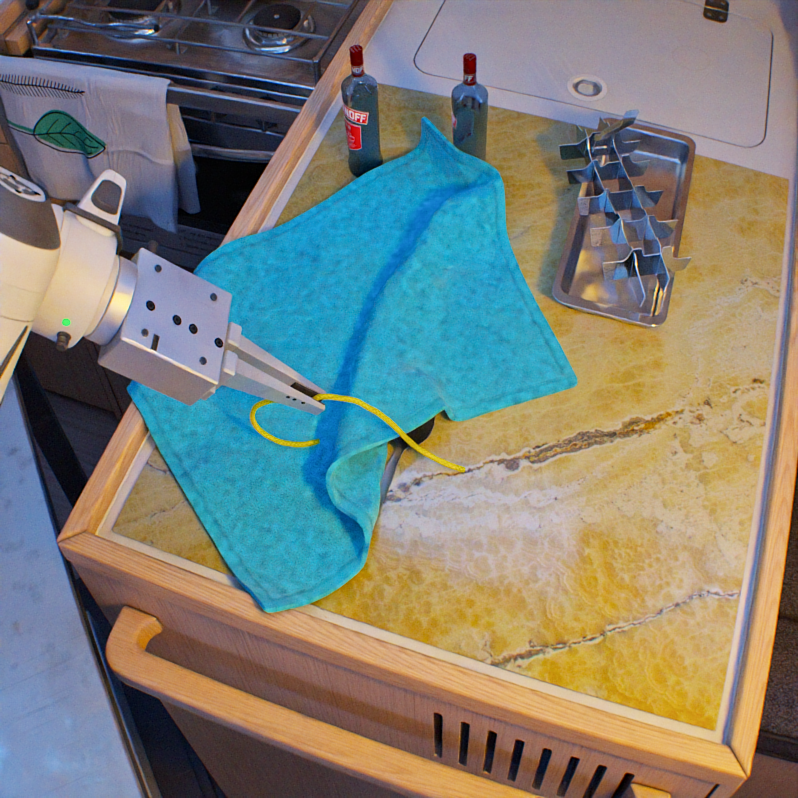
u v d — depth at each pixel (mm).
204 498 871
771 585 774
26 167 1519
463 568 824
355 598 814
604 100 1168
